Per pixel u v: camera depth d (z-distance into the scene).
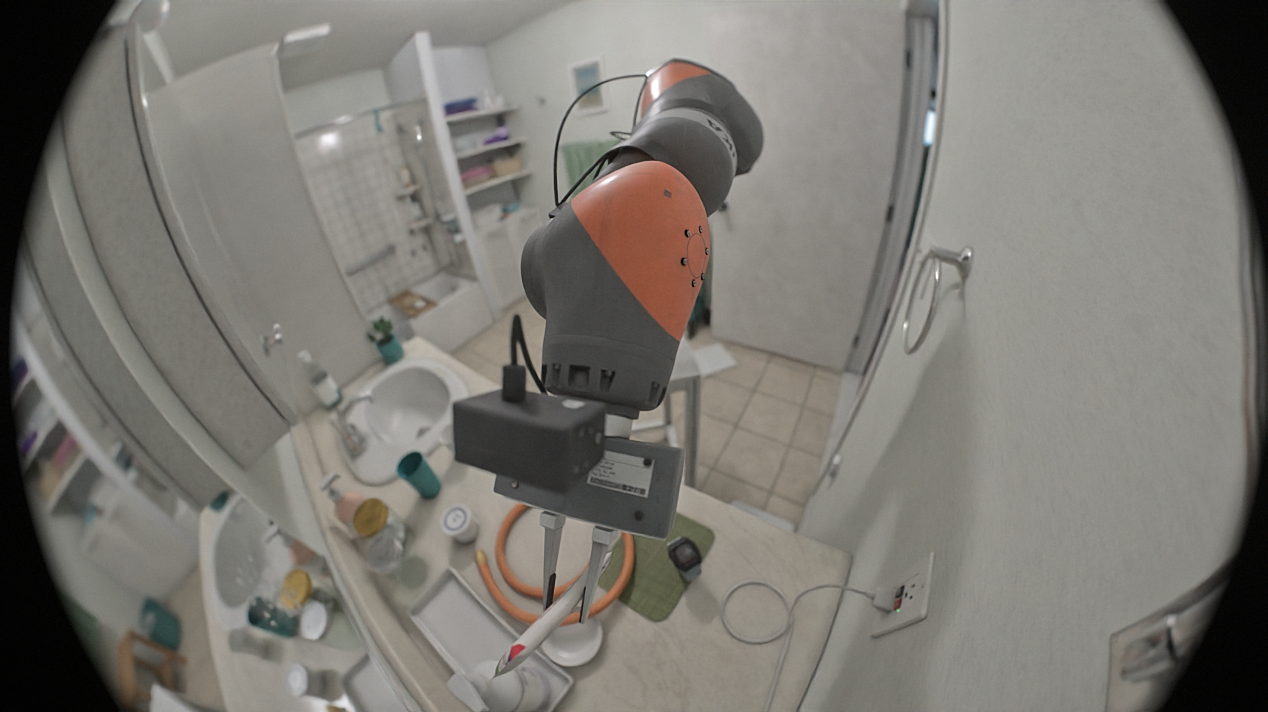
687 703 0.325
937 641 0.148
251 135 0.473
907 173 1.202
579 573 0.502
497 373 2.329
